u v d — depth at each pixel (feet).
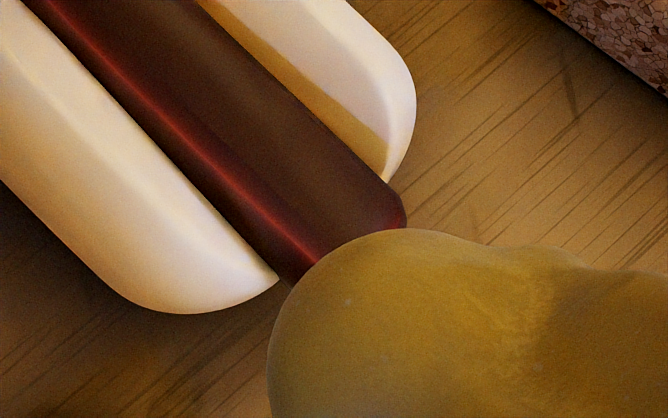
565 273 0.381
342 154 0.942
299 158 0.933
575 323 0.361
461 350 0.363
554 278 0.382
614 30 1.111
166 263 0.915
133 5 0.962
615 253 1.119
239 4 0.977
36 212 0.967
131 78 0.955
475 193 1.111
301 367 0.372
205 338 1.055
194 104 0.945
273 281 0.952
